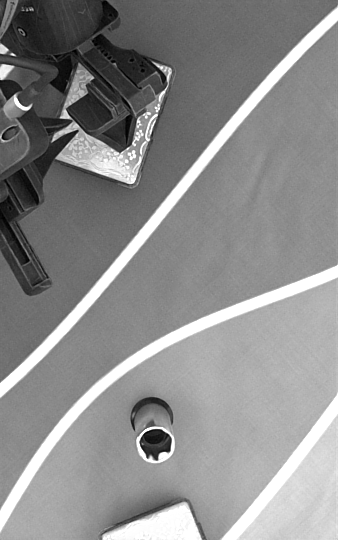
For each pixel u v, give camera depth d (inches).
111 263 34.34
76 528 34.08
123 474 34.14
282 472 34.14
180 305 34.30
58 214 34.39
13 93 26.49
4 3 25.91
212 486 34.12
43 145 26.77
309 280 34.32
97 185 34.42
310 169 34.43
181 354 34.25
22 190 29.47
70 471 34.14
